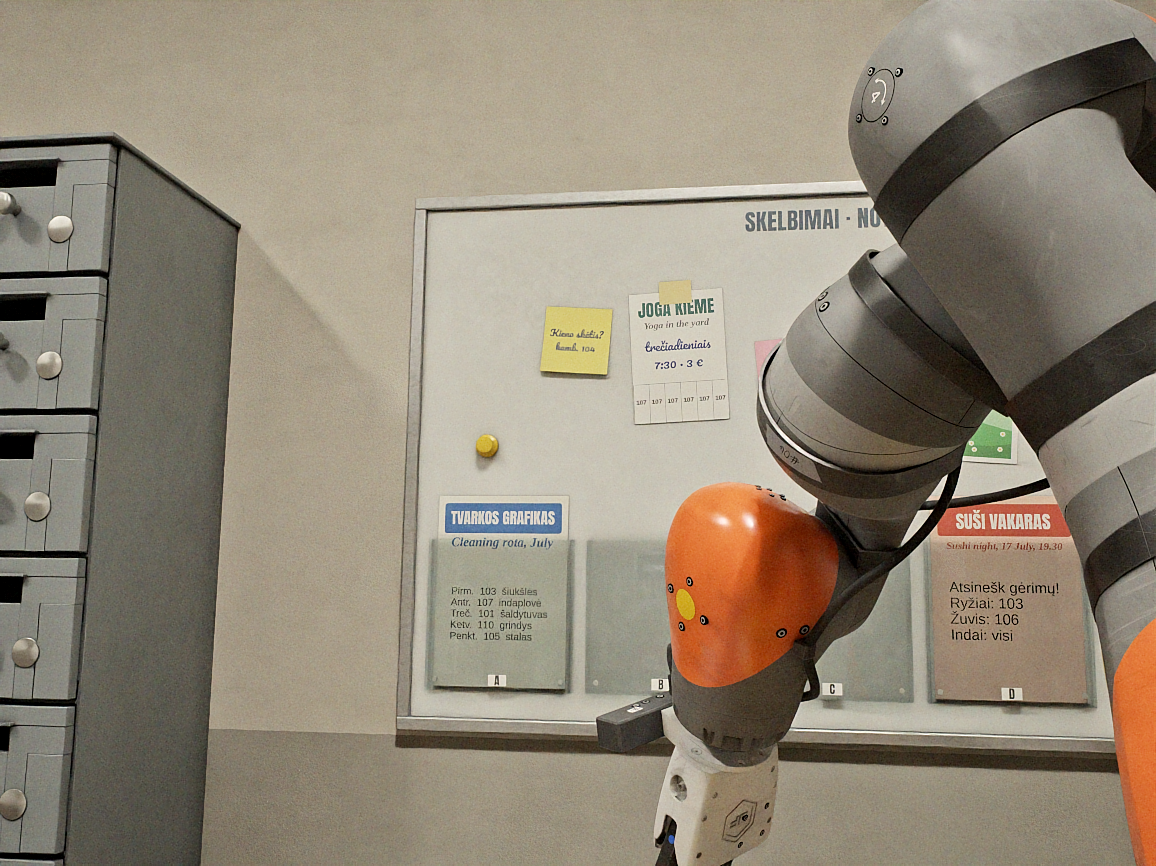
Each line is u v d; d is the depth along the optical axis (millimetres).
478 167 1352
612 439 1269
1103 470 514
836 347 692
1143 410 501
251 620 1314
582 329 1291
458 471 1290
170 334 1224
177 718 1233
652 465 1258
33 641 1053
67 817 1042
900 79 569
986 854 1162
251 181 1394
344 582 1304
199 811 1280
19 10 1479
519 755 1246
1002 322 552
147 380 1177
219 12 1434
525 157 1345
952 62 551
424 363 1315
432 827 1250
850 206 1266
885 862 1175
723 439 1250
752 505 818
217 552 1326
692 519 837
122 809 1125
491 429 1291
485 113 1361
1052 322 531
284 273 1370
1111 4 593
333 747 1279
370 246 1358
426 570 1279
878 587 873
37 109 1454
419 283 1323
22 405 1091
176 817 1229
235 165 1400
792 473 744
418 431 1299
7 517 1077
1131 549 494
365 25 1401
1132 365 506
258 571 1321
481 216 1330
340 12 1409
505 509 1274
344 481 1321
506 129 1354
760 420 759
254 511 1333
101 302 1100
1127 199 522
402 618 1270
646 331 1279
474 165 1353
